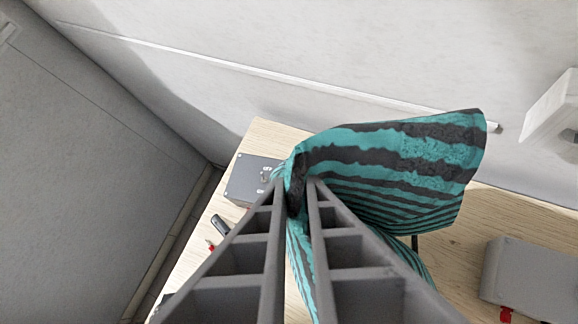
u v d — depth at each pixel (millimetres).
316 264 65
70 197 961
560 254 383
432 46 332
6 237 837
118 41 668
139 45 640
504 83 336
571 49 273
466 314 430
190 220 1532
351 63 412
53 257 975
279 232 78
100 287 1186
